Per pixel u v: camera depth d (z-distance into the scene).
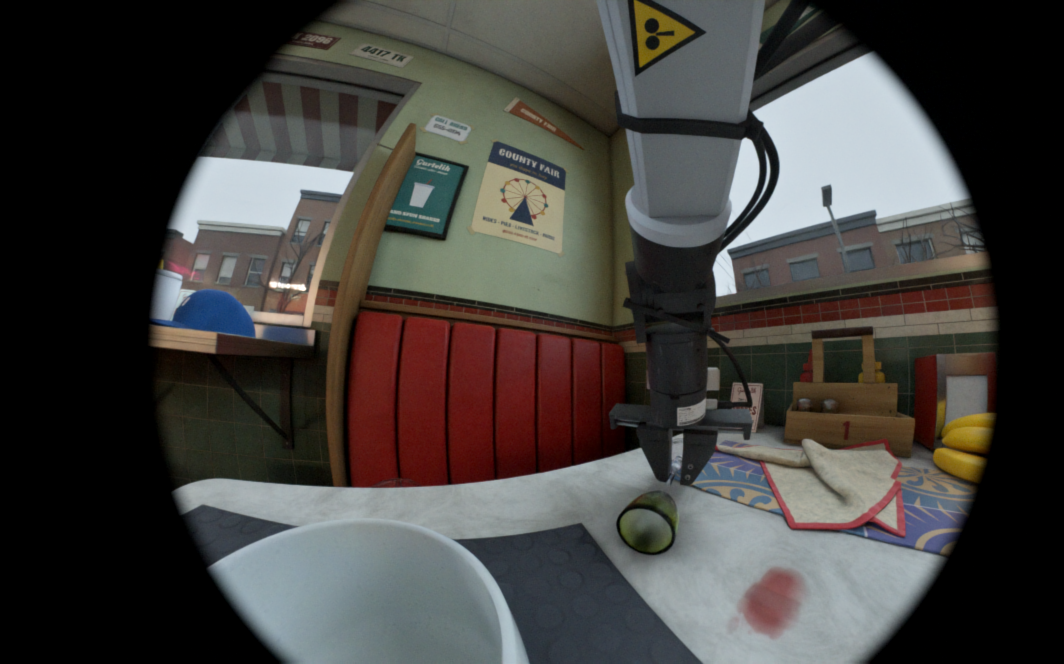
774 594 0.064
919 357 0.182
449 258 0.695
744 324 0.587
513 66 0.697
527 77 0.777
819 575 0.062
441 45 0.491
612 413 0.240
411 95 0.516
